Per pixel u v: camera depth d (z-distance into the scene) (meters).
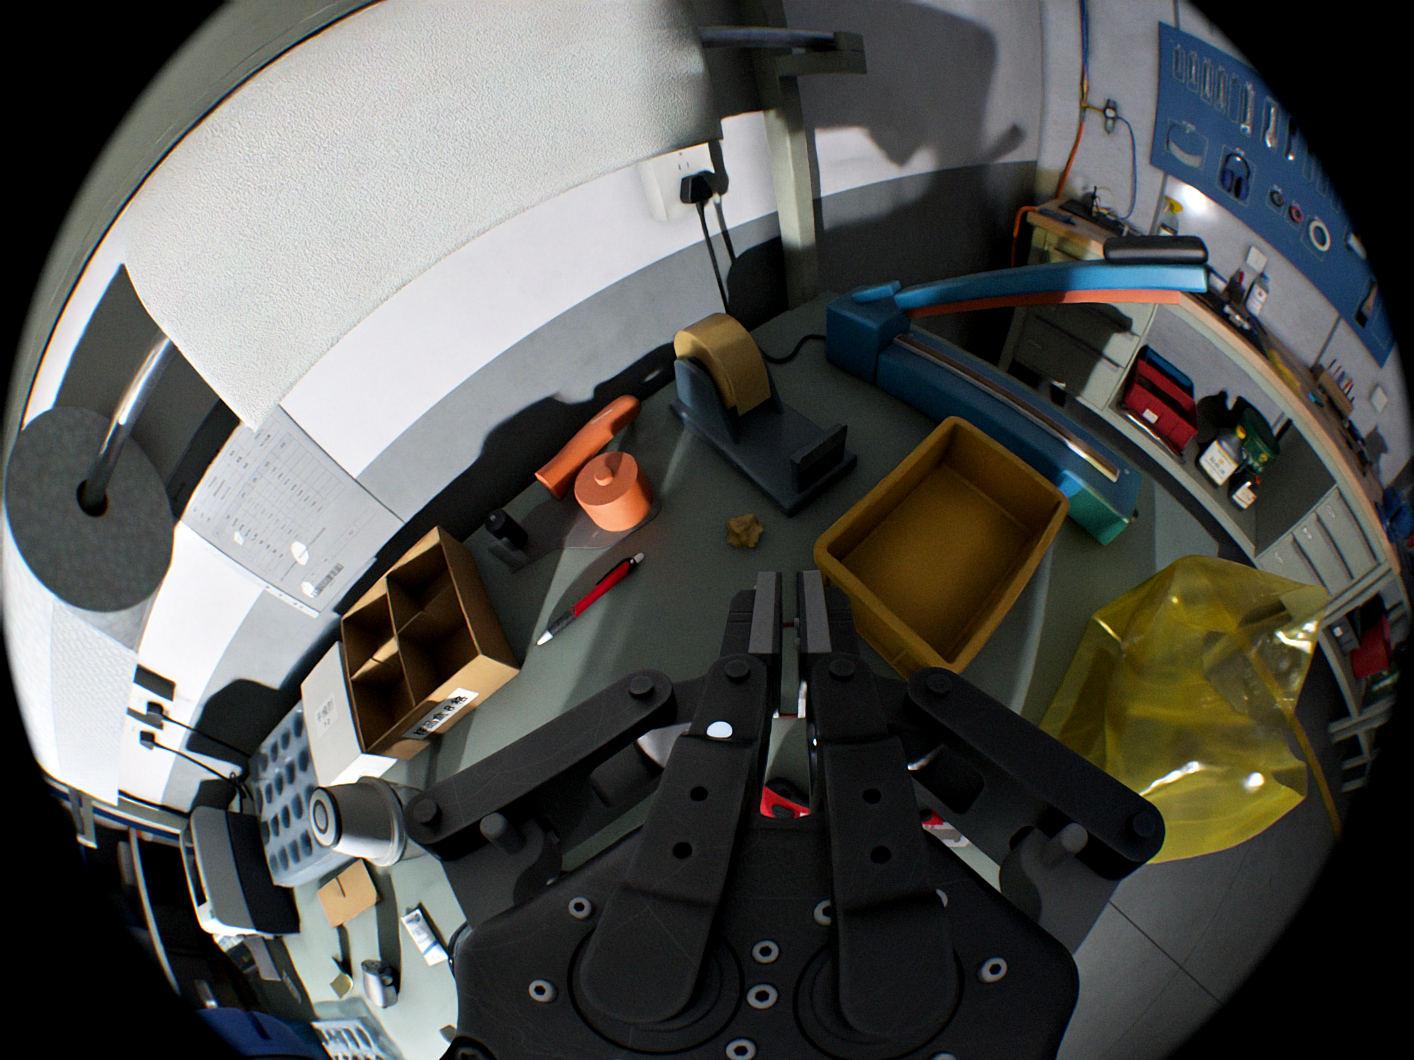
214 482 0.220
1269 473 0.523
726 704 0.069
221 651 0.282
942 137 0.573
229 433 0.217
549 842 0.052
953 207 0.779
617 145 0.166
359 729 0.288
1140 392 0.916
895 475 0.313
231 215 0.054
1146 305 0.627
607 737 0.064
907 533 0.352
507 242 0.338
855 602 0.281
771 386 0.423
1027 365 1.264
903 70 0.392
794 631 0.339
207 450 0.200
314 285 0.113
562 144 0.149
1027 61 0.446
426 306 0.324
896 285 0.374
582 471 0.421
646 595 0.386
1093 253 0.692
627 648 0.360
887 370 0.427
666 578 0.391
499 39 0.081
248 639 0.319
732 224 0.494
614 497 0.392
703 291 0.548
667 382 0.621
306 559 0.361
